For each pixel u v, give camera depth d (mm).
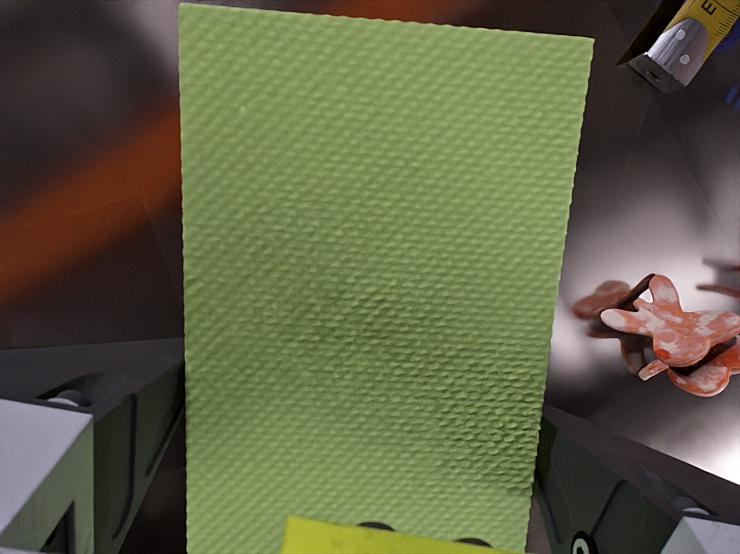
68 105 197
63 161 200
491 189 103
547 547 230
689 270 214
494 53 97
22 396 74
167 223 205
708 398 222
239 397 109
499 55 97
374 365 109
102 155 200
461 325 109
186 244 101
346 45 95
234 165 99
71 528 70
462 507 117
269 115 97
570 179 103
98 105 198
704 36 188
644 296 215
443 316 108
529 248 106
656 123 204
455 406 112
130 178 202
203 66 94
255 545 115
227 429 110
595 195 208
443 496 116
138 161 201
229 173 99
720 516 81
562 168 102
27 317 209
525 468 116
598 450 103
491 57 97
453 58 97
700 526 73
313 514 115
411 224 103
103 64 195
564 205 104
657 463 102
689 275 214
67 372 87
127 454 88
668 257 213
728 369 175
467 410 113
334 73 96
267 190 100
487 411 113
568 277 213
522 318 109
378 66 96
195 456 110
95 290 208
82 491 70
